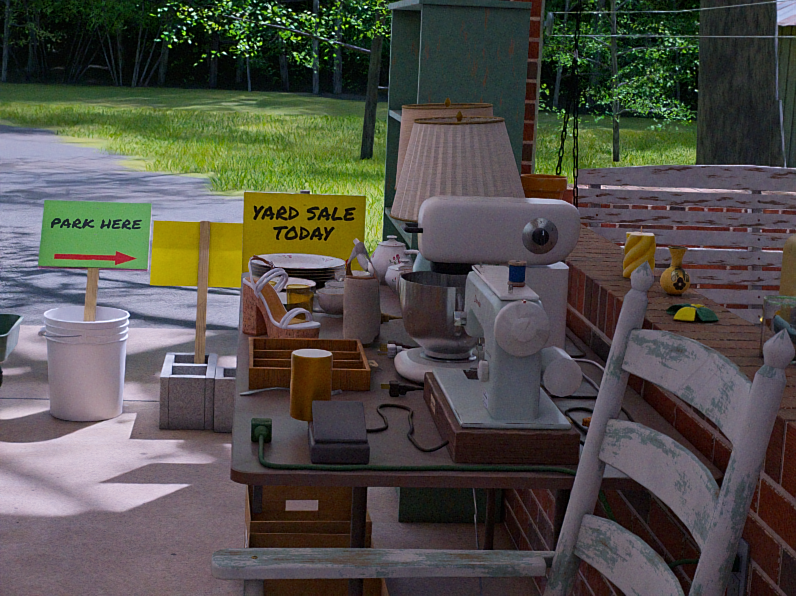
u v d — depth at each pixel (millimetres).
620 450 1981
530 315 2192
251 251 4926
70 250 5313
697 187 4885
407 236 4169
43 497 4246
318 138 25616
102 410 5095
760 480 2126
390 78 4795
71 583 3601
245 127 26788
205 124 26014
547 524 3590
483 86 3958
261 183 16141
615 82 23051
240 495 4345
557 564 2055
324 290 3369
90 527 4010
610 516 2163
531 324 2185
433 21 3913
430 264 2754
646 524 2720
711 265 5305
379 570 2016
